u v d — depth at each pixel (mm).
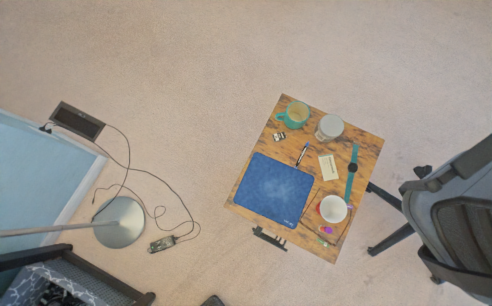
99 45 1651
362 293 1314
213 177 1453
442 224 847
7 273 1183
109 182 1450
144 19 1693
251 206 844
